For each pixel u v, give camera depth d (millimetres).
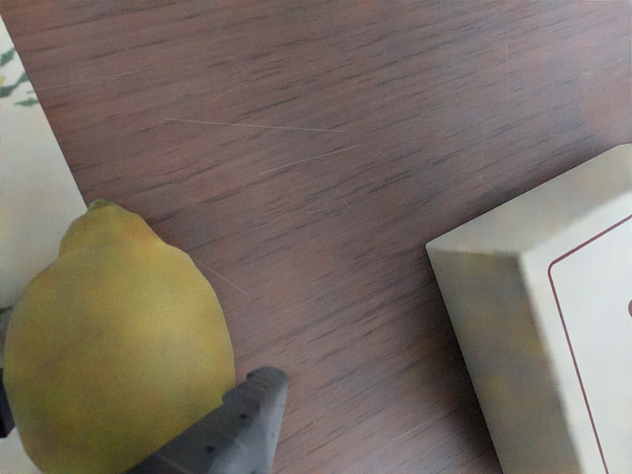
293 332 143
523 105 173
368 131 150
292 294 143
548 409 133
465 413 170
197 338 92
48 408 79
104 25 120
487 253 129
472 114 165
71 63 118
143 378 83
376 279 153
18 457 117
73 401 79
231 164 134
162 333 86
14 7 113
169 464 71
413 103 155
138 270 90
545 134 178
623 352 134
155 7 124
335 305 148
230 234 135
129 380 81
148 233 104
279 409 95
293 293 143
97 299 84
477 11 163
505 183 172
